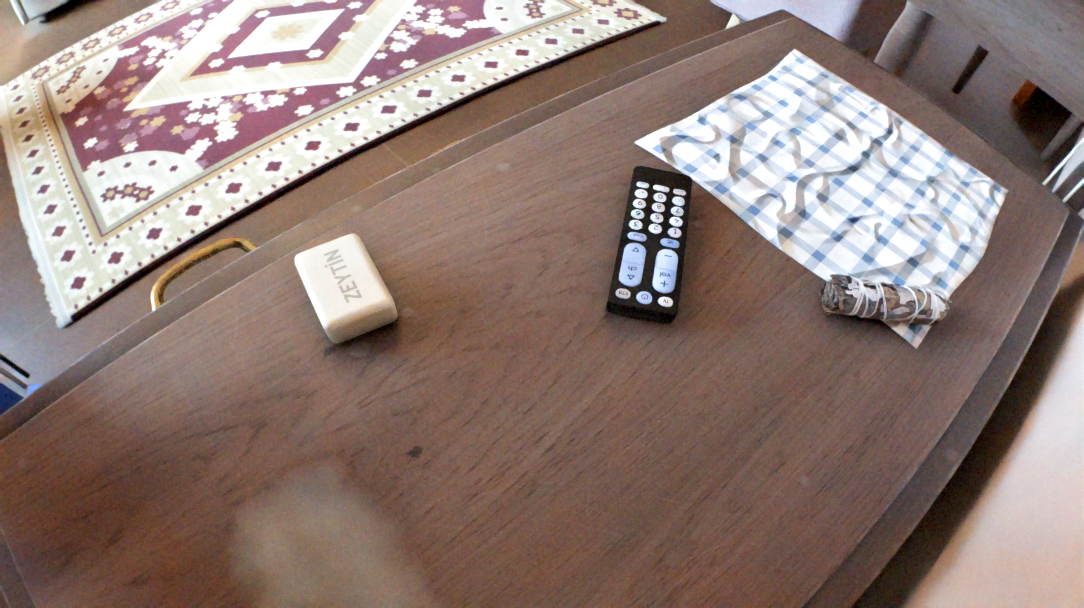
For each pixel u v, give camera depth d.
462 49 1.457
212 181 1.171
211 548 0.325
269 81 1.364
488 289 0.440
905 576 0.416
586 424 0.390
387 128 1.274
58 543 0.309
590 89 0.592
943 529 0.432
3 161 1.204
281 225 1.126
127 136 1.247
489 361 0.410
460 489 0.362
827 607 0.340
